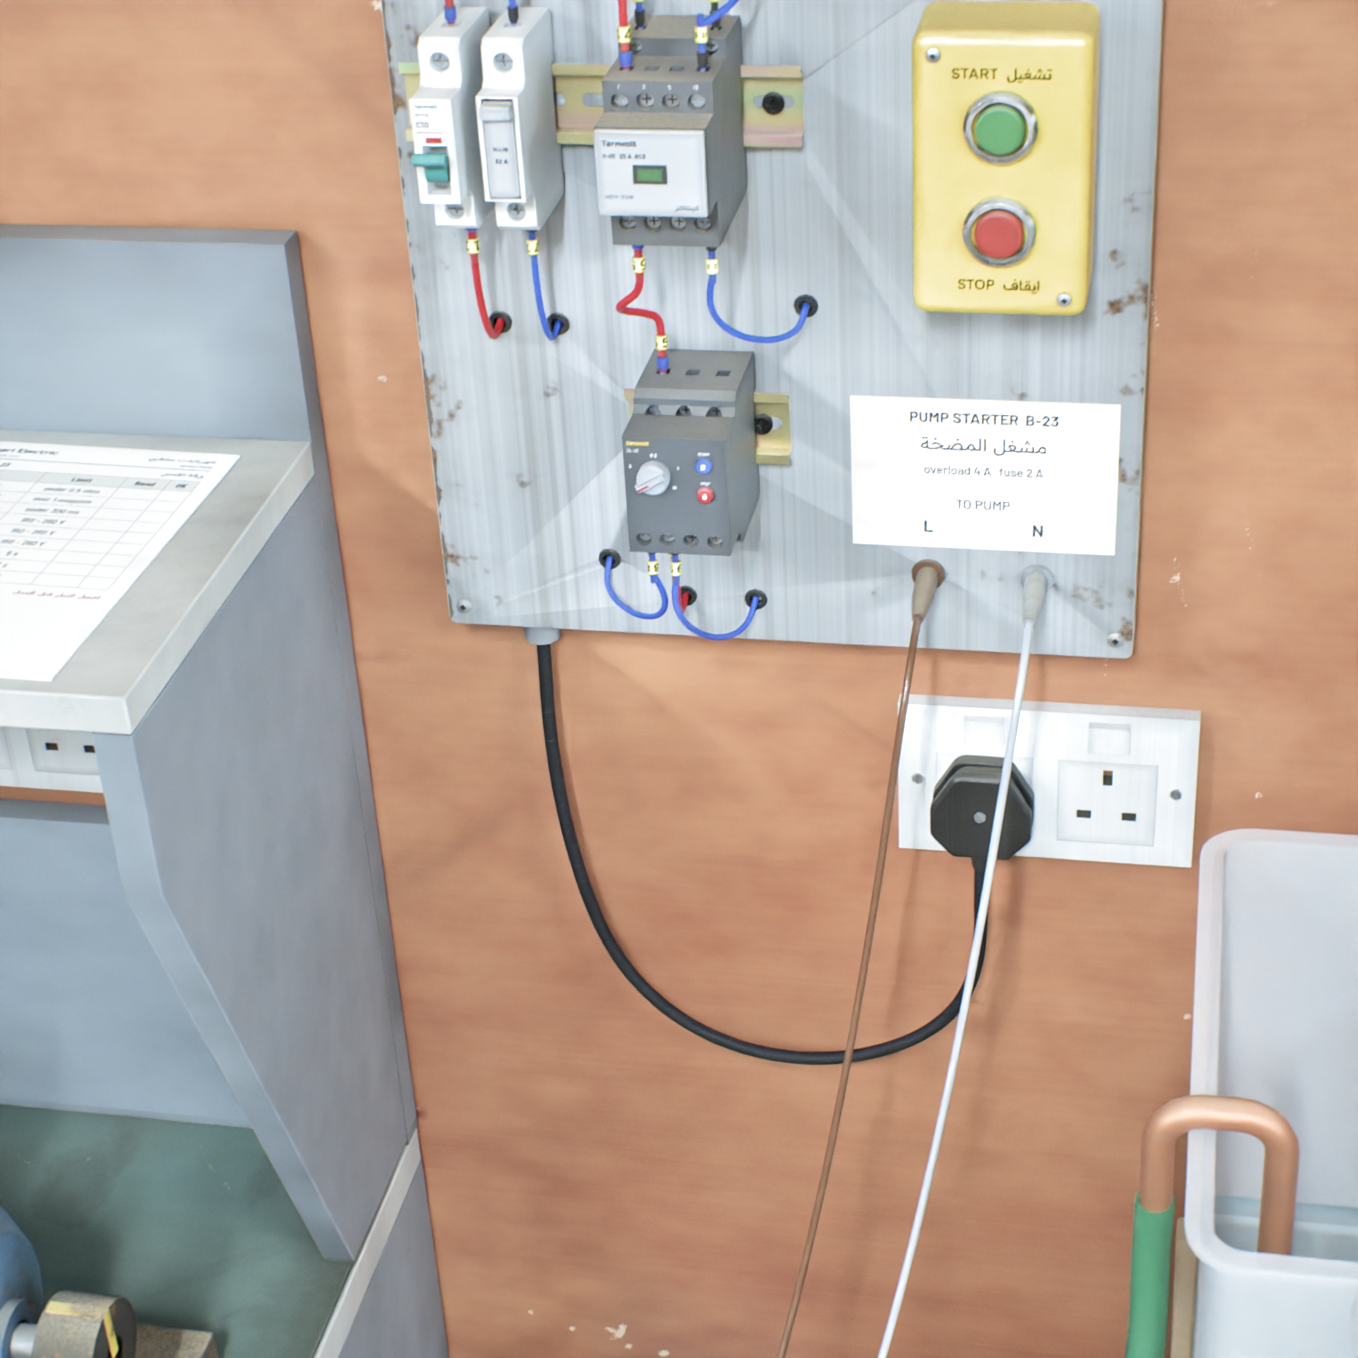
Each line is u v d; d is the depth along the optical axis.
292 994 1.253
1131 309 1.105
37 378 1.247
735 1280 1.498
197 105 1.179
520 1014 1.425
